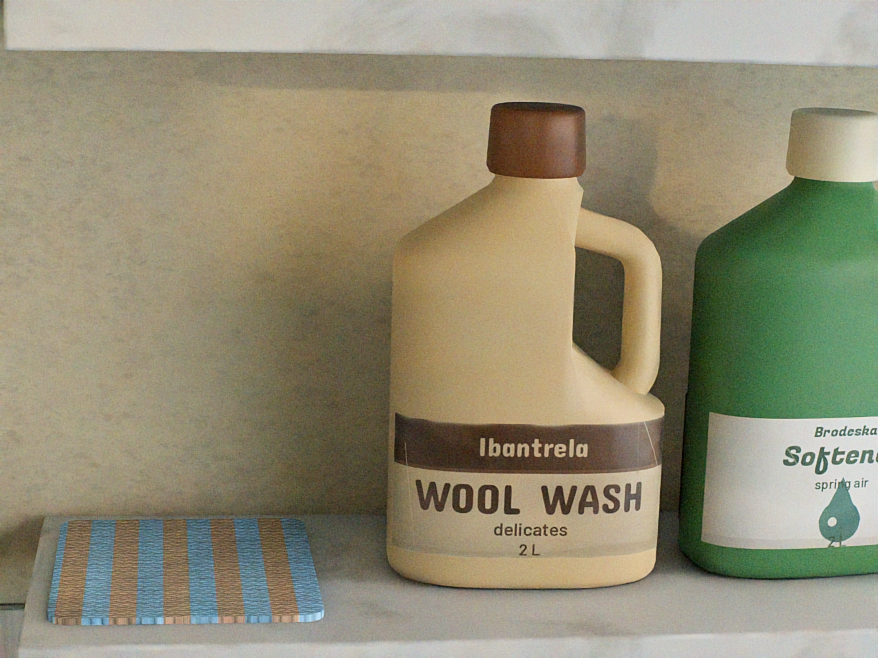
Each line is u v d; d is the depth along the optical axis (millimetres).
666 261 1301
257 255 1264
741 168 1293
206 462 1291
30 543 1288
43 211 1240
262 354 1279
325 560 1204
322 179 1259
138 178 1243
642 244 1152
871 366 1166
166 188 1247
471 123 1263
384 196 1266
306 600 1121
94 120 1231
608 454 1144
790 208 1160
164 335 1268
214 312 1269
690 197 1293
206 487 1295
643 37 1014
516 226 1118
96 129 1233
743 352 1156
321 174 1258
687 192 1292
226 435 1288
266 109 1244
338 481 1305
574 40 1010
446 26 1000
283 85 1242
